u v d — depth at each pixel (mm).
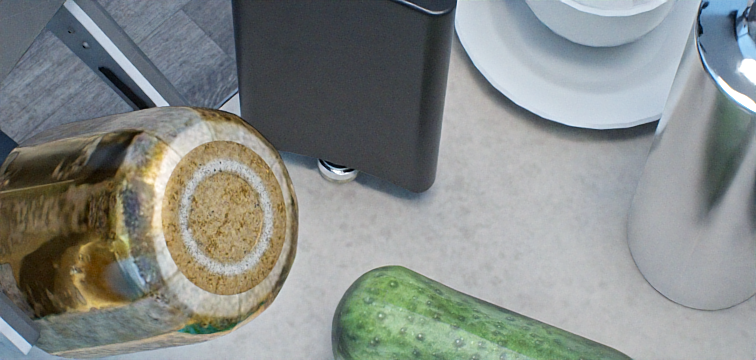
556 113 749
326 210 740
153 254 452
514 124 763
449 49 637
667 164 659
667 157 657
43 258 487
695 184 645
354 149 717
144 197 452
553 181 750
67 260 475
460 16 772
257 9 643
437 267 729
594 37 738
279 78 684
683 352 713
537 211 743
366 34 639
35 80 1830
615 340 715
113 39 502
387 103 675
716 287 701
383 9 621
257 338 711
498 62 762
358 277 726
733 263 682
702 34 601
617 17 721
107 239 456
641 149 759
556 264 731
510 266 730
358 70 663
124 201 453
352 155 722
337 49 655
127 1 1882
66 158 489
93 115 1812
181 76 1838
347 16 633
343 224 737
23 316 495
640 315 721
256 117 714
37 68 1838
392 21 625
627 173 753
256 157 472
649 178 687
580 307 722
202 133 463
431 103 664
